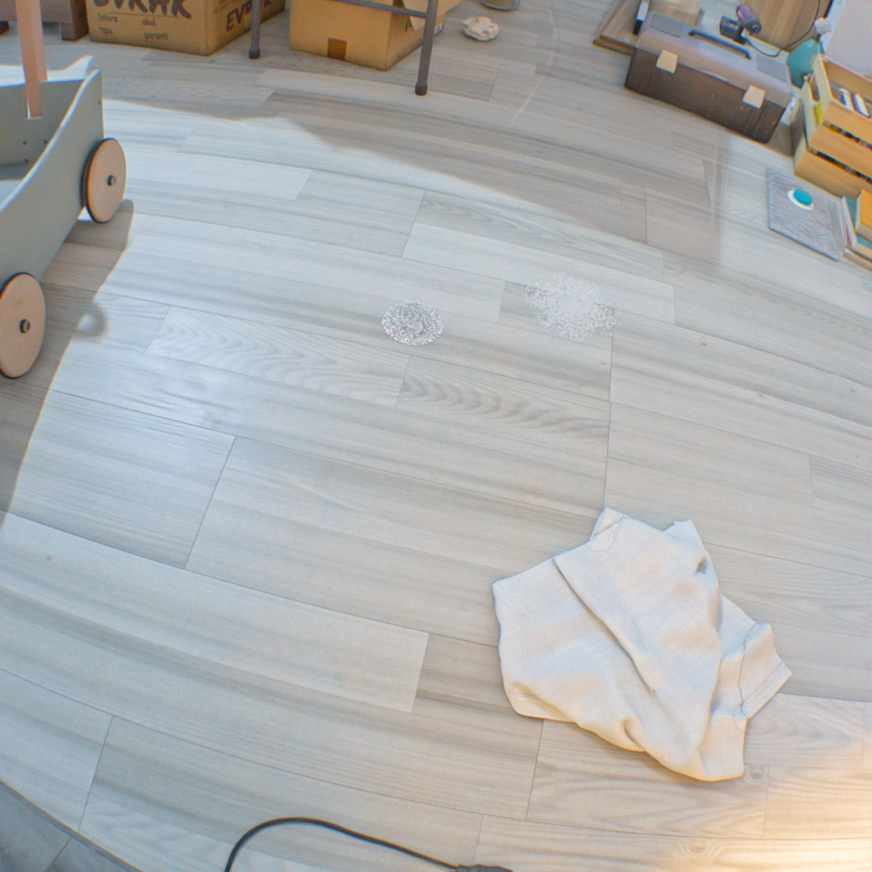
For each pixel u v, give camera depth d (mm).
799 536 900
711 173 1378
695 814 683
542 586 819
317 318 1007
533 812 675
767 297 1169
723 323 1110
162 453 859
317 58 1460
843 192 1424
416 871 629
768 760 722
